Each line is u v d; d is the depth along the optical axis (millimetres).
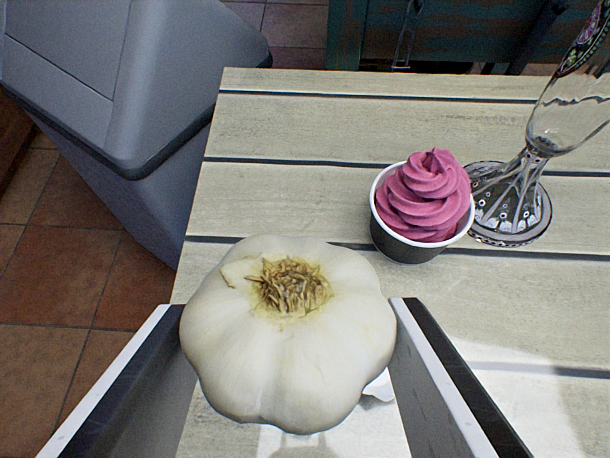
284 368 73
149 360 75
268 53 749
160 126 612
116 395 65
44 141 1468
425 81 523
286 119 491
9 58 653
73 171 1398
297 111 498
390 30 623
